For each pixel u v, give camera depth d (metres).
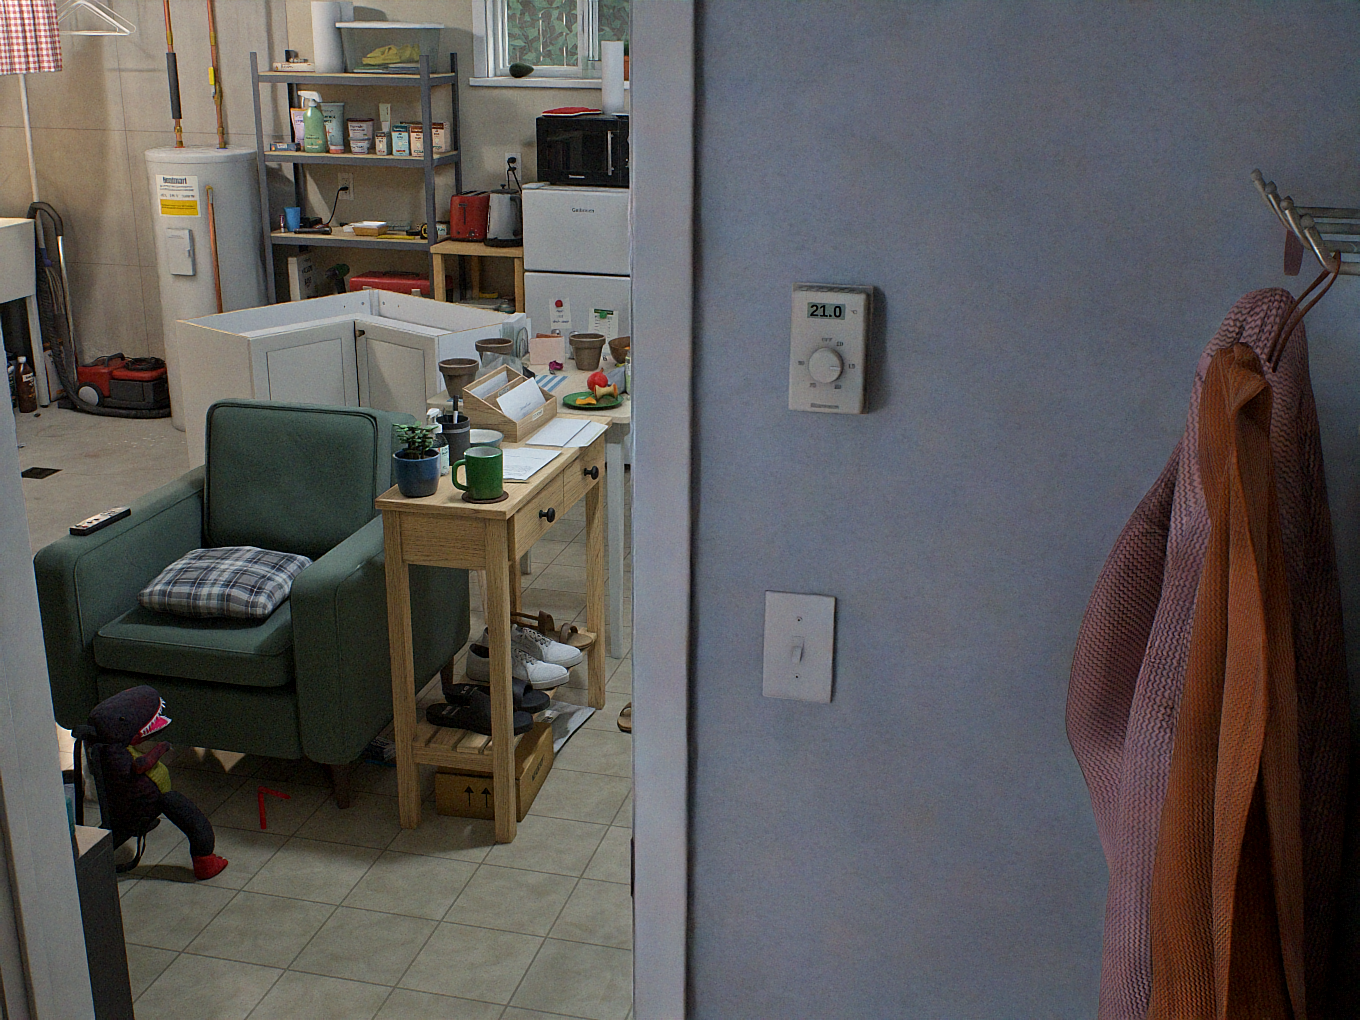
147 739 3.261
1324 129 1.243
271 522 3.864
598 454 3.784
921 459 1.408
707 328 1.419
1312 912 1.214
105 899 2.499
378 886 3.251
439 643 3.893
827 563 1.462
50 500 5.734
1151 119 1.272
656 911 1.615
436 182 6.558
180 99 6.720
